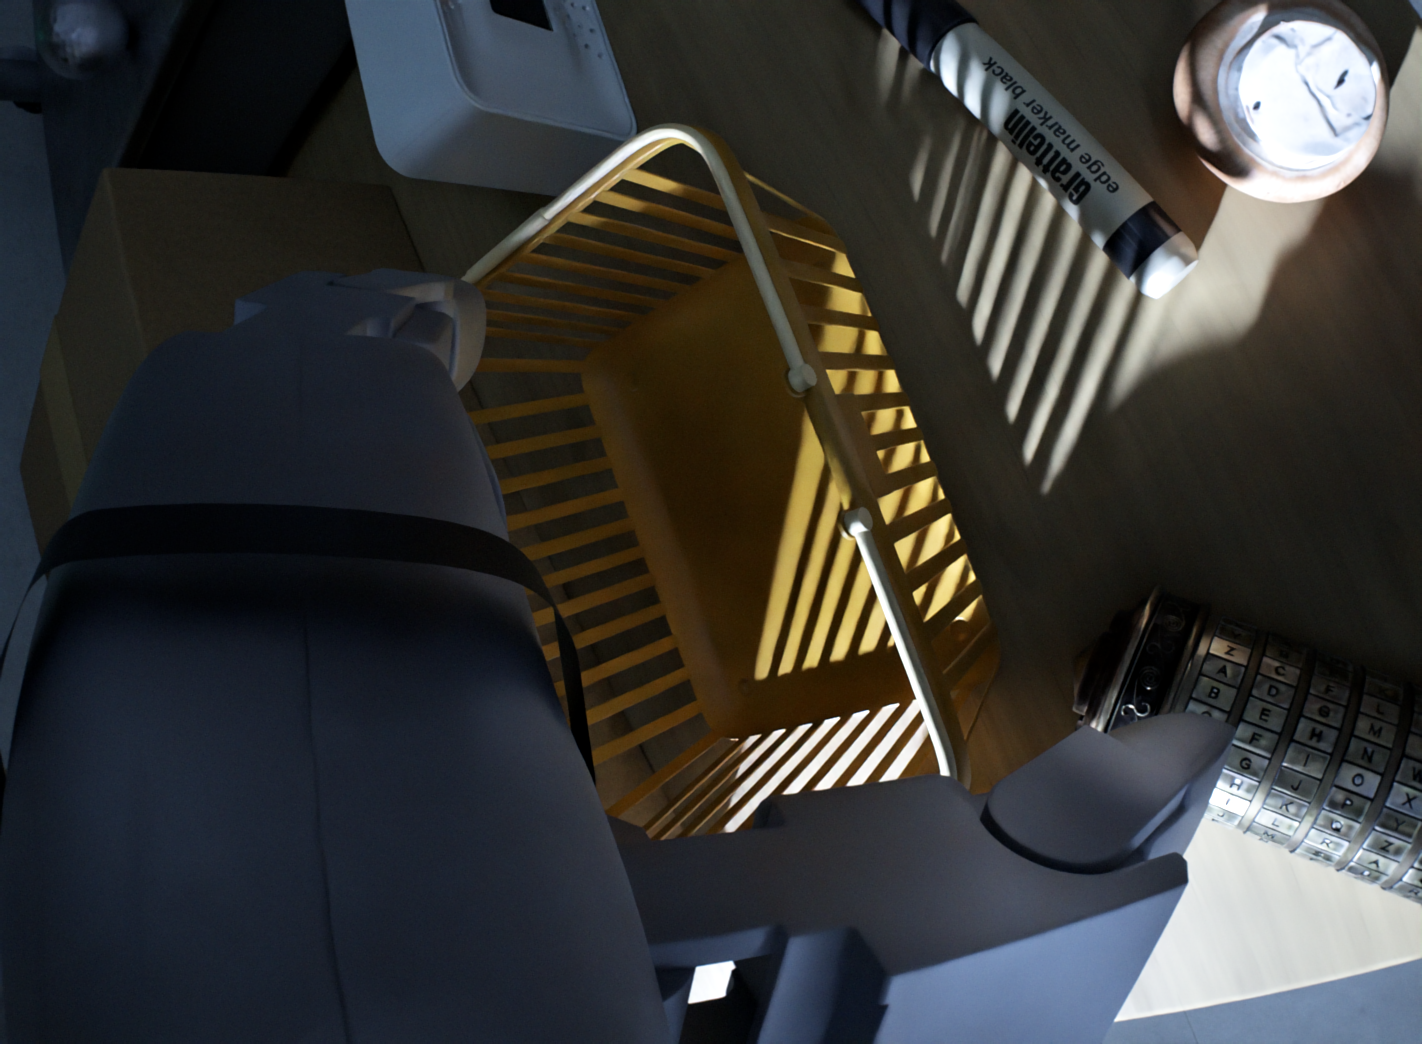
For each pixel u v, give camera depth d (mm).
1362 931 193
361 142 411
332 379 74
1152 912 71
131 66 343
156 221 298
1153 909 71
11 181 579
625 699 286
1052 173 212
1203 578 216
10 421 519
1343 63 153
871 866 70
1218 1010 1013
